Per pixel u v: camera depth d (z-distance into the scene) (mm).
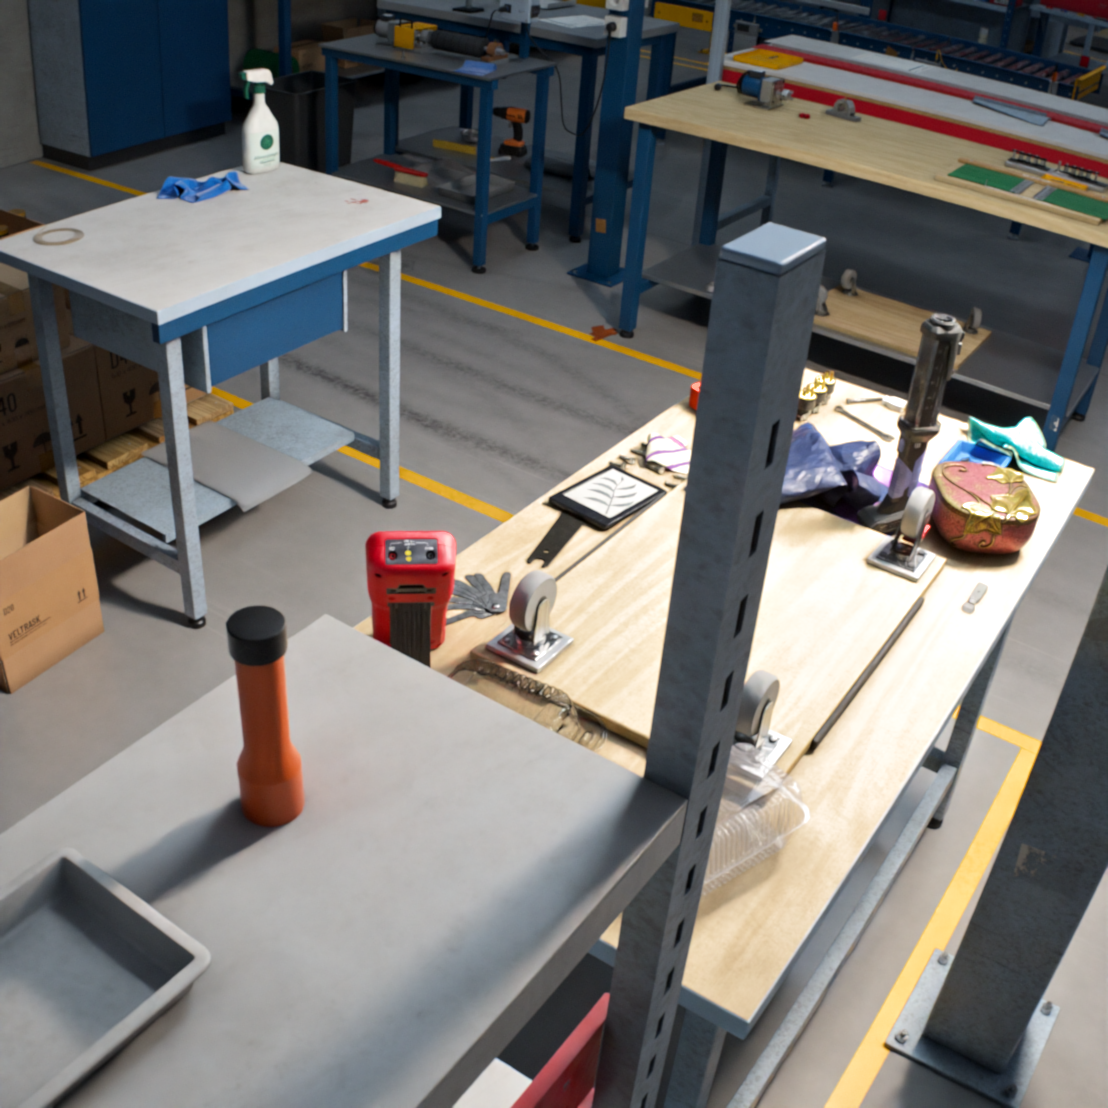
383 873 616
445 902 603
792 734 1460
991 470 1916
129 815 633
